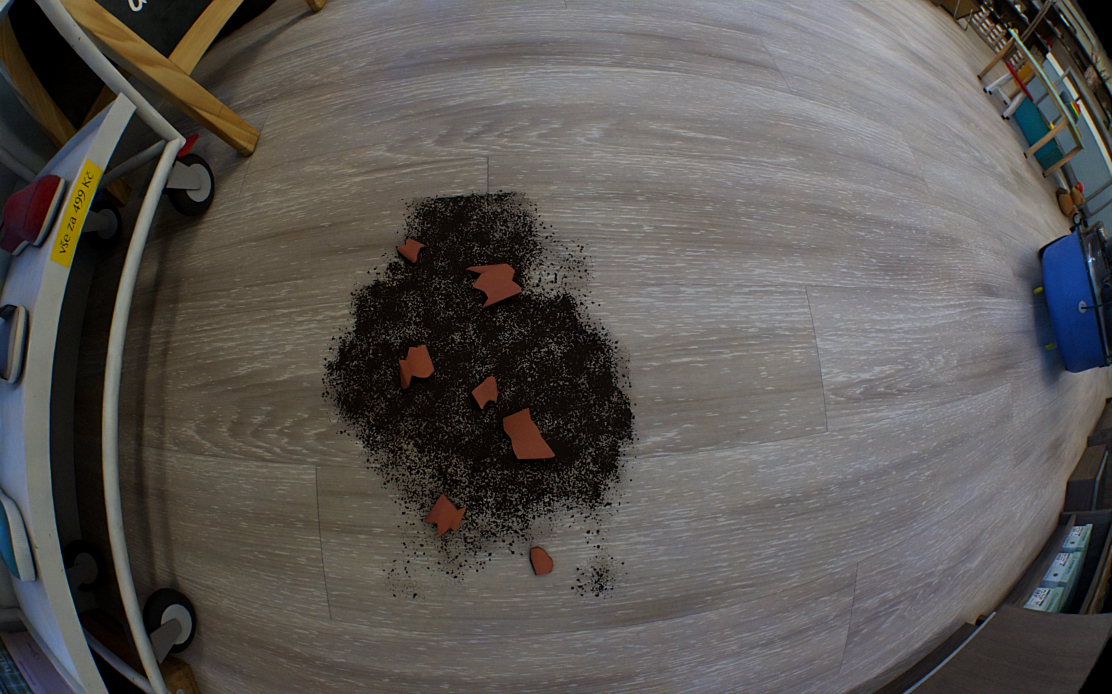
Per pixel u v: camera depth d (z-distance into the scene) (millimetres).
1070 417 360
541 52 505
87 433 374
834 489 371
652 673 330
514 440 383
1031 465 350
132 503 356
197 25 290
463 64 500
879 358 405
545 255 429
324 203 447
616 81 491
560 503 374
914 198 467
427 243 433
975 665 150
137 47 207
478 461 383
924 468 370
